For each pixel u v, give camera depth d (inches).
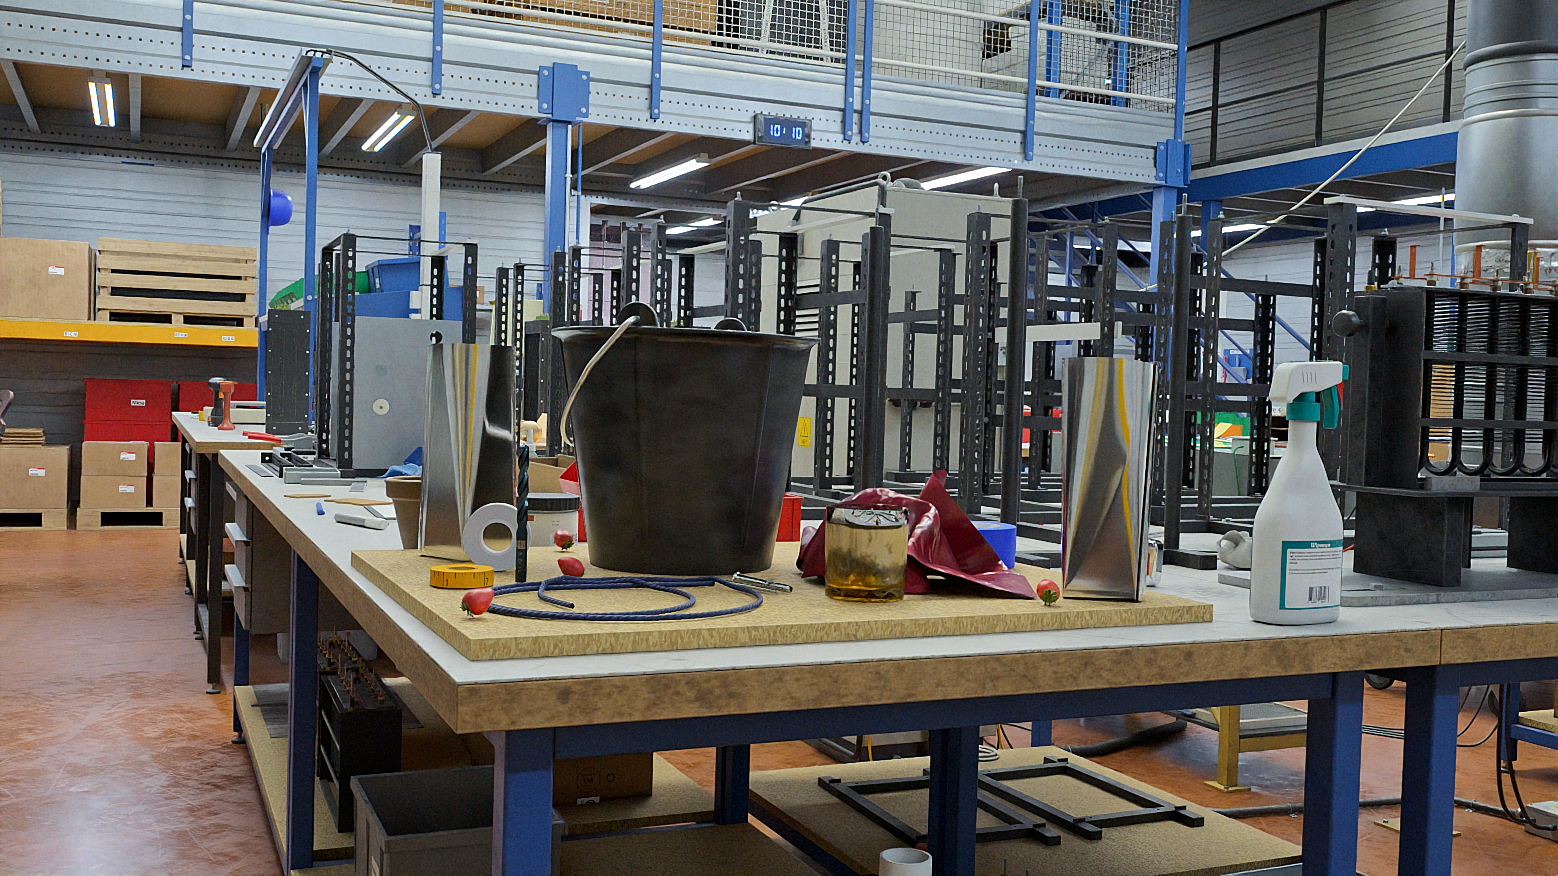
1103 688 51.40
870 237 86.98
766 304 183.88
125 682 194.50
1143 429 57.17
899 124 364.15
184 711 178.86
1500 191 130.30
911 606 54.43
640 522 61.13
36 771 150.23
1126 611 55.69
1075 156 386.55
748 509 61.91
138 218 417.16
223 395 223.22
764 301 184.48
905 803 124.66
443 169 455.87
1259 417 116.72
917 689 48.14
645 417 60.23
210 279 388.42
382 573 59.22
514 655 45.38
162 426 398.94
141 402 396.48
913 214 158.50
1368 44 529.66
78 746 160.71
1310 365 57.62
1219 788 156.64
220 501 188.56
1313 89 554.34
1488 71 131.78
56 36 285.50
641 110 335.55
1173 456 77.74
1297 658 55.01
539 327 217.53
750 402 60.90
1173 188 400.36
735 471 61.16
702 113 342.22
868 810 119.89
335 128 392.92
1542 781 164.84
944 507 62.22
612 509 61.74
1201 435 98.05
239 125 383.07
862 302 102.99
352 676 114.58
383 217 445.81
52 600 261.55
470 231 456.76
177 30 294.30
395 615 53.05
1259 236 575.85
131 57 290.41
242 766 154.55
